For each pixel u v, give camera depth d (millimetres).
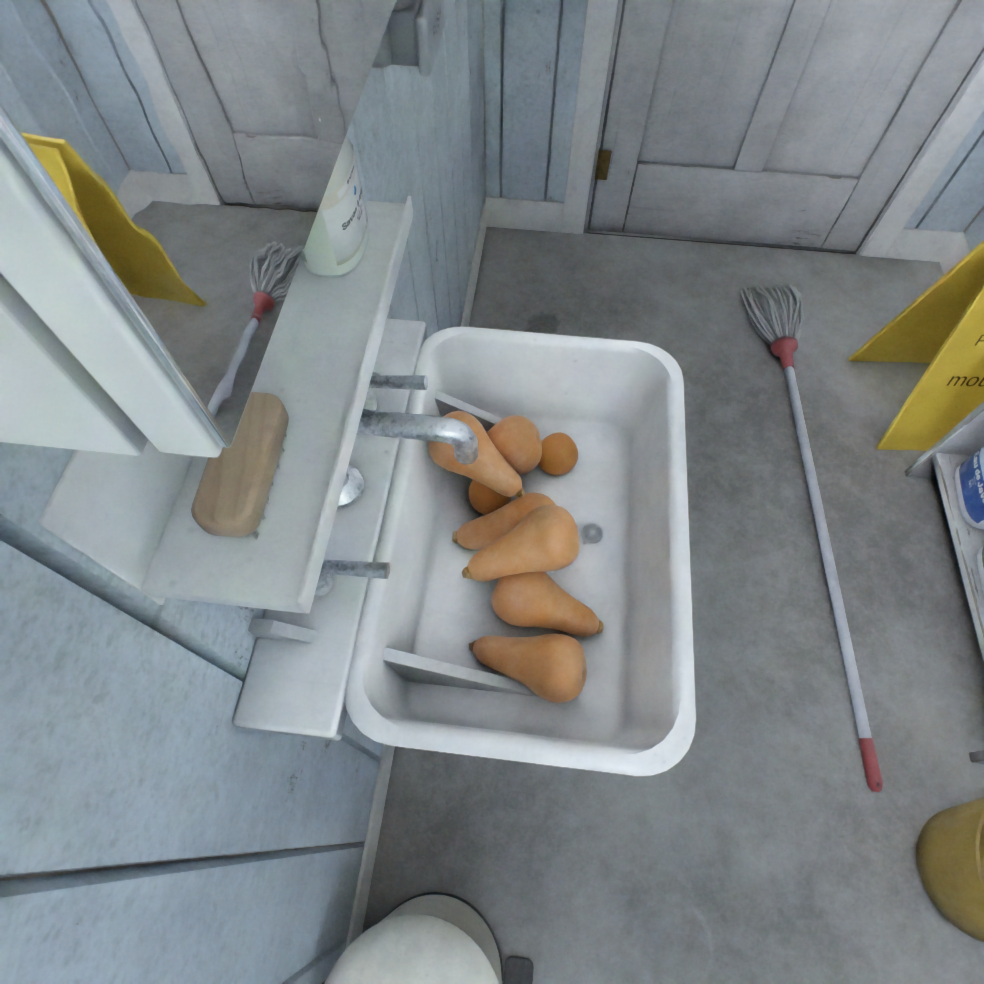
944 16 1420
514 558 606
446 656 659
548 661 589
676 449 639
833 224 1897
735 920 1148
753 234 1956
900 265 1953
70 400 134
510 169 1855
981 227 1792
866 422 1672
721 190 1839
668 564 587
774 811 1233
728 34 1499
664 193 1868
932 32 1449
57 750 318
